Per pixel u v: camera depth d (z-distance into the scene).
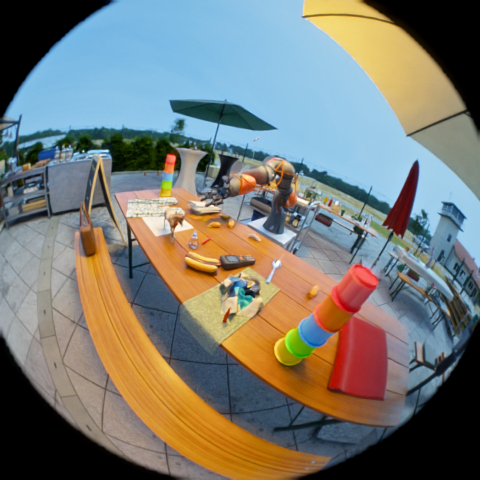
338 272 2.332
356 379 0.255
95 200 2.030
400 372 0.201
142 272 1.408
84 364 0.420
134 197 1.091
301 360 0.355
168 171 1.177
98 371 0.447
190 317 0.443
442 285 1.097
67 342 0.460
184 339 0.964
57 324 0.506
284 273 0.753
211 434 0.206
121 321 0.542
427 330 0.955
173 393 0.344
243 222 2.467
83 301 0.513
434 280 1.183
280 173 1.164
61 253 1.075
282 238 1.559
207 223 1.021
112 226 1.873
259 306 0.519
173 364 0.758
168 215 0.737
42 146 1.747
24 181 0.749
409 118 0.548
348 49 0.318
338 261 2.702
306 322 0.317
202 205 1.098
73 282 0.916
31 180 0.887
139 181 3.960
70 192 1.589
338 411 0.162
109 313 0.545
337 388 0.233
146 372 0.385
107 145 3.660
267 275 0.712
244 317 0.478
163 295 1.265
